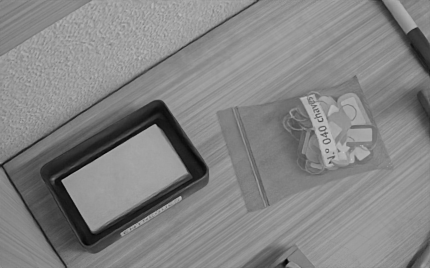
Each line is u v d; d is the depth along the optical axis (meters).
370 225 0.547
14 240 0.368
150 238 0.541
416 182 0.562
